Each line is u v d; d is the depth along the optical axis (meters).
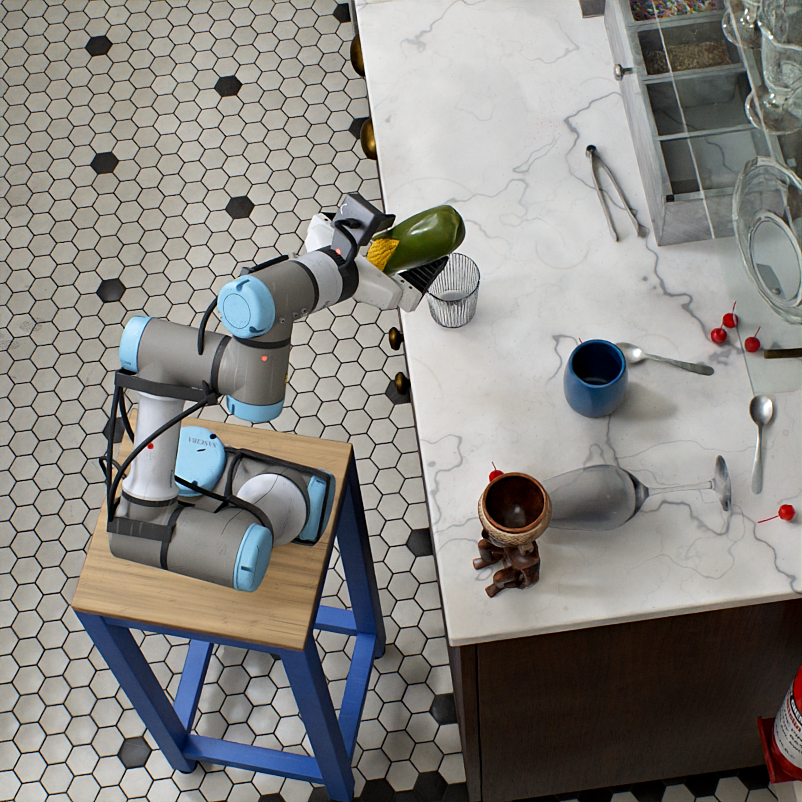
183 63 3.660
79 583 2.225
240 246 3.425
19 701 2.990
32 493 3.184
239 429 2.321
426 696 2.954
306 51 3.656
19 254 3.444
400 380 2.349
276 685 2.980
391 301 1.850
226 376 1.775
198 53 3.669
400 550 3.089
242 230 3.443
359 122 3.557
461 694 2.314
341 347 3.299
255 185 3.494
